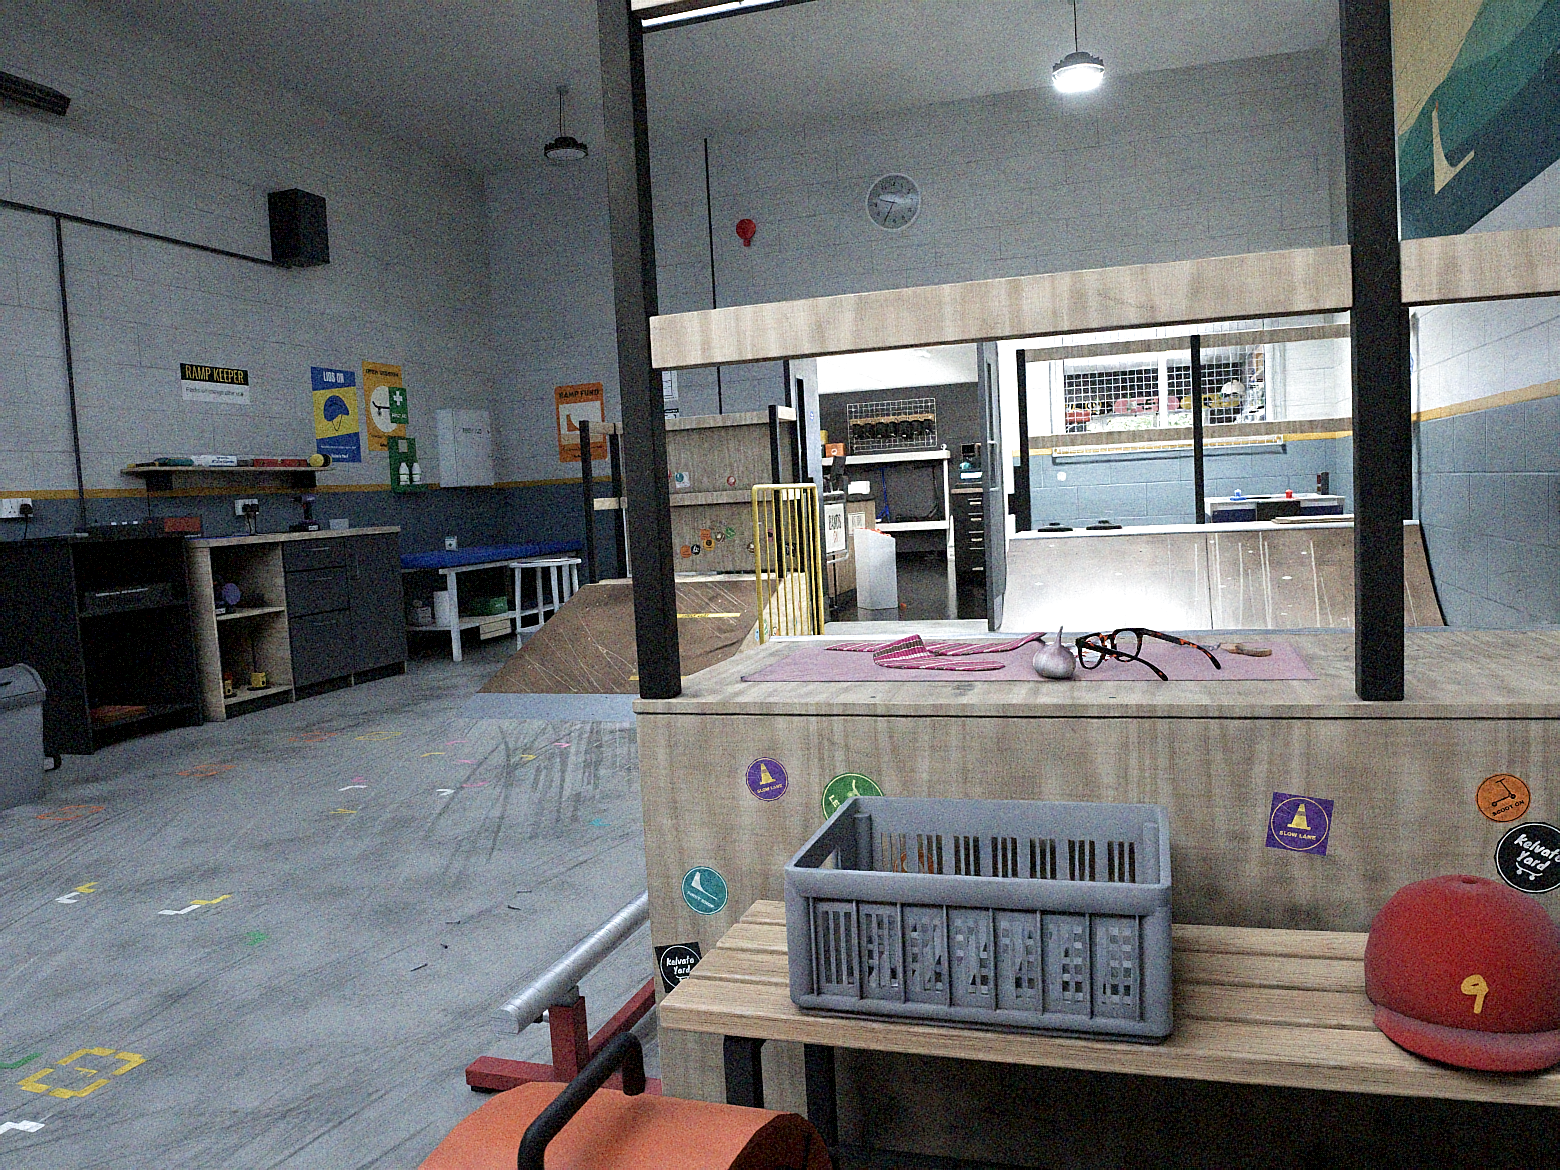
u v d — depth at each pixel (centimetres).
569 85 705.0
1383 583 121.1
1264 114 711.4
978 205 772.6
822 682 155.6
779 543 626.2
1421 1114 124.2
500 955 244.1
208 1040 208.3
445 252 836.3
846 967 108.8
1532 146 331.1
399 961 243.1
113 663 552.9
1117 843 124.6
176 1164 166.9
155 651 546.4
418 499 800.0
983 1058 104.9
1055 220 758.0
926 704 137.4
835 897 107.7
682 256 842.4
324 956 247.5
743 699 145.9
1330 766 123.9
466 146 811.9
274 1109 182.5
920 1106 142.8
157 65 585.9
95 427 549.3
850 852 130.4
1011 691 141.1
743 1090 114.0
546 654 579.9
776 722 143.6
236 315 639.3
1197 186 728.3
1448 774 120.2
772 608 604.4
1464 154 403.4
